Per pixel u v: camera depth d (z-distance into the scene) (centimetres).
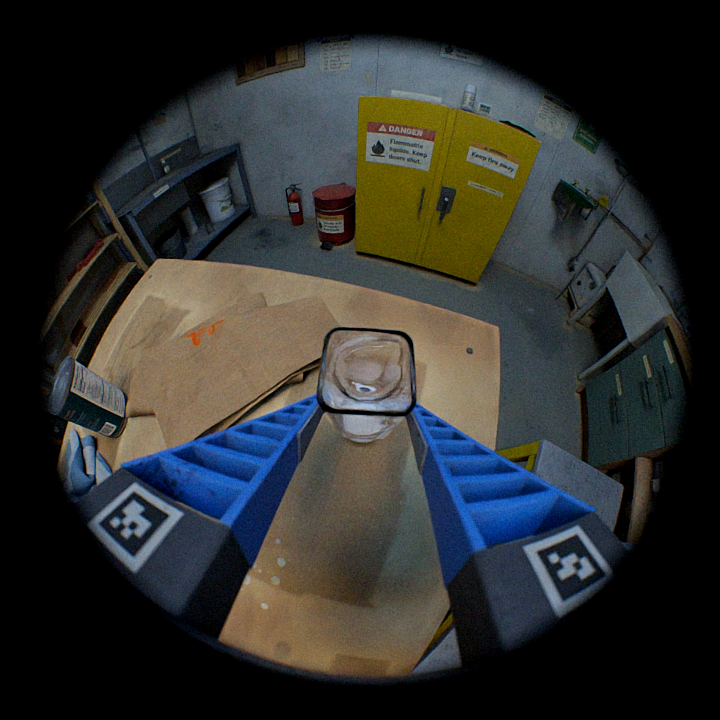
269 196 166.1
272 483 5.2
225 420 17.6
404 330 23.6
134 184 73.4
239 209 170.6
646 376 52.1
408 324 24.0
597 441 79.5
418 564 13.6
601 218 82.1
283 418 8.6
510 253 152.9
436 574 13.0
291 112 90.8
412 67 50.6
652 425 41.9
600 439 77.6
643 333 59.3
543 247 133.4
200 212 162.6
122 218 65.8
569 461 34.0
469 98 54.6
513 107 53.7
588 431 91.2
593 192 71.0
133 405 16.2
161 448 16.3
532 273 158.6
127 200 75.9
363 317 24.1
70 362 9.3
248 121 94.6
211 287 26.0
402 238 130.7
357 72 59.3
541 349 127.4
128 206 67.7
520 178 71.0
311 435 9.0
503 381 115.7
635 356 62.1
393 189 103.0
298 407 9.7
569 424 103.5
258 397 18.1
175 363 18.9
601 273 111.0
